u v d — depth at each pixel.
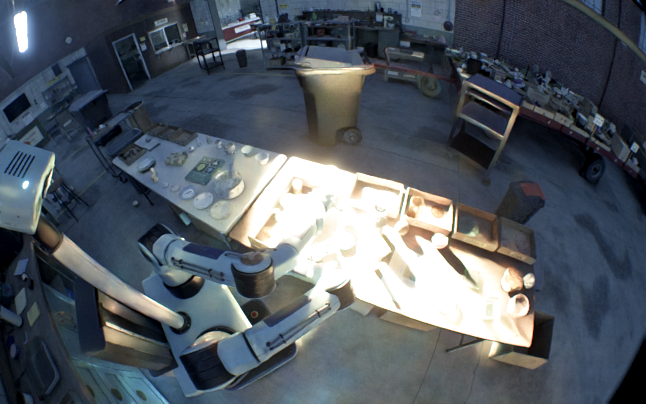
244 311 1.368
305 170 1.576
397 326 1.286
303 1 5.911
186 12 8.046
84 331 0.365
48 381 0.434
